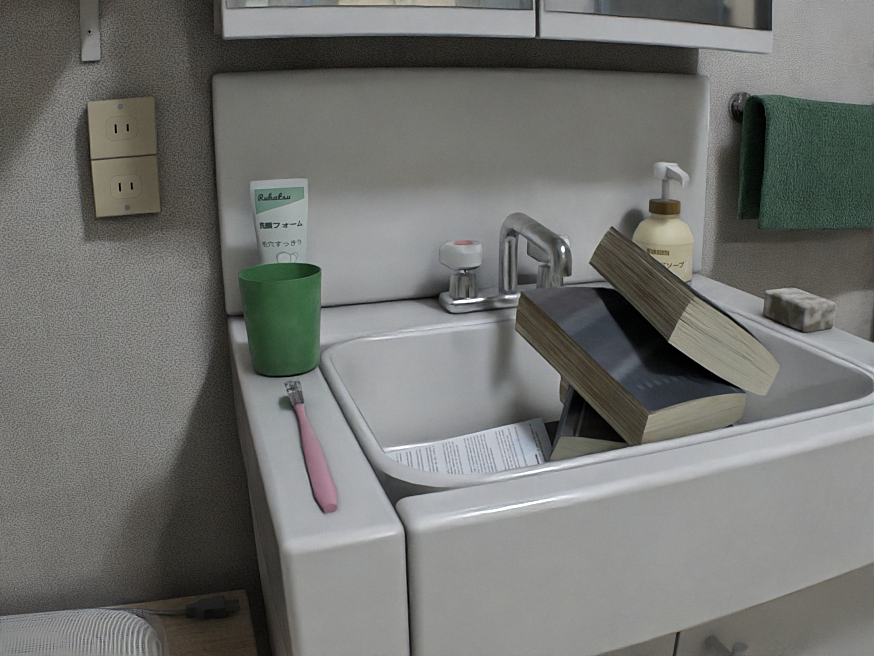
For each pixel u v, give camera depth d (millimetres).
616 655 580
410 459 659
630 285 641
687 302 561
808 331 770
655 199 918
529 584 477
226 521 927
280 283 633
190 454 890
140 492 882
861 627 691
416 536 442
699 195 988
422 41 846
